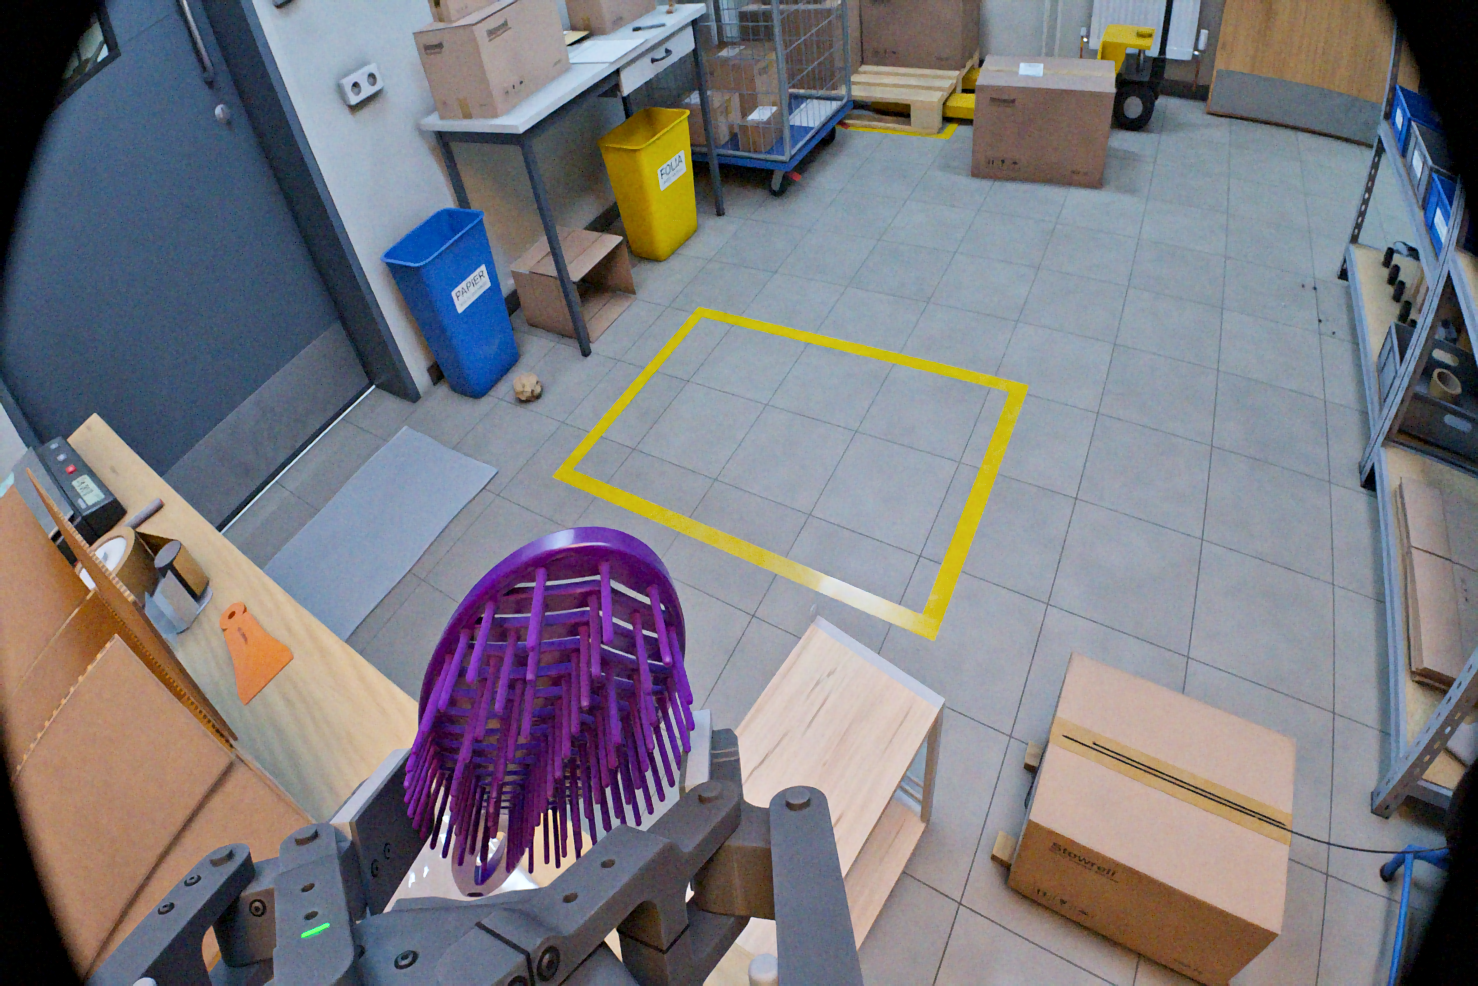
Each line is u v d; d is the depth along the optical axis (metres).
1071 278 2.430
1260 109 3.026
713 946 0.130
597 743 0.177
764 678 1.612
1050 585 1.645
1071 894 1.119
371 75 2.100
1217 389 1.967
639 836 0.121
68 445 0.958
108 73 1.636
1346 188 2.599
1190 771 1.047
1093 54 3.472
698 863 0.126
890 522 1.849
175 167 1.900
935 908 1.247
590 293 2.893
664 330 2.626
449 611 1.900
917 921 1.238
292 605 0.687
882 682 1.123
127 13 1.626
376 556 2.081
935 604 1.664
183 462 2.134
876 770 1.033
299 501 2.335
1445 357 1.727
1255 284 2.260
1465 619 1.191
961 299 2.447
